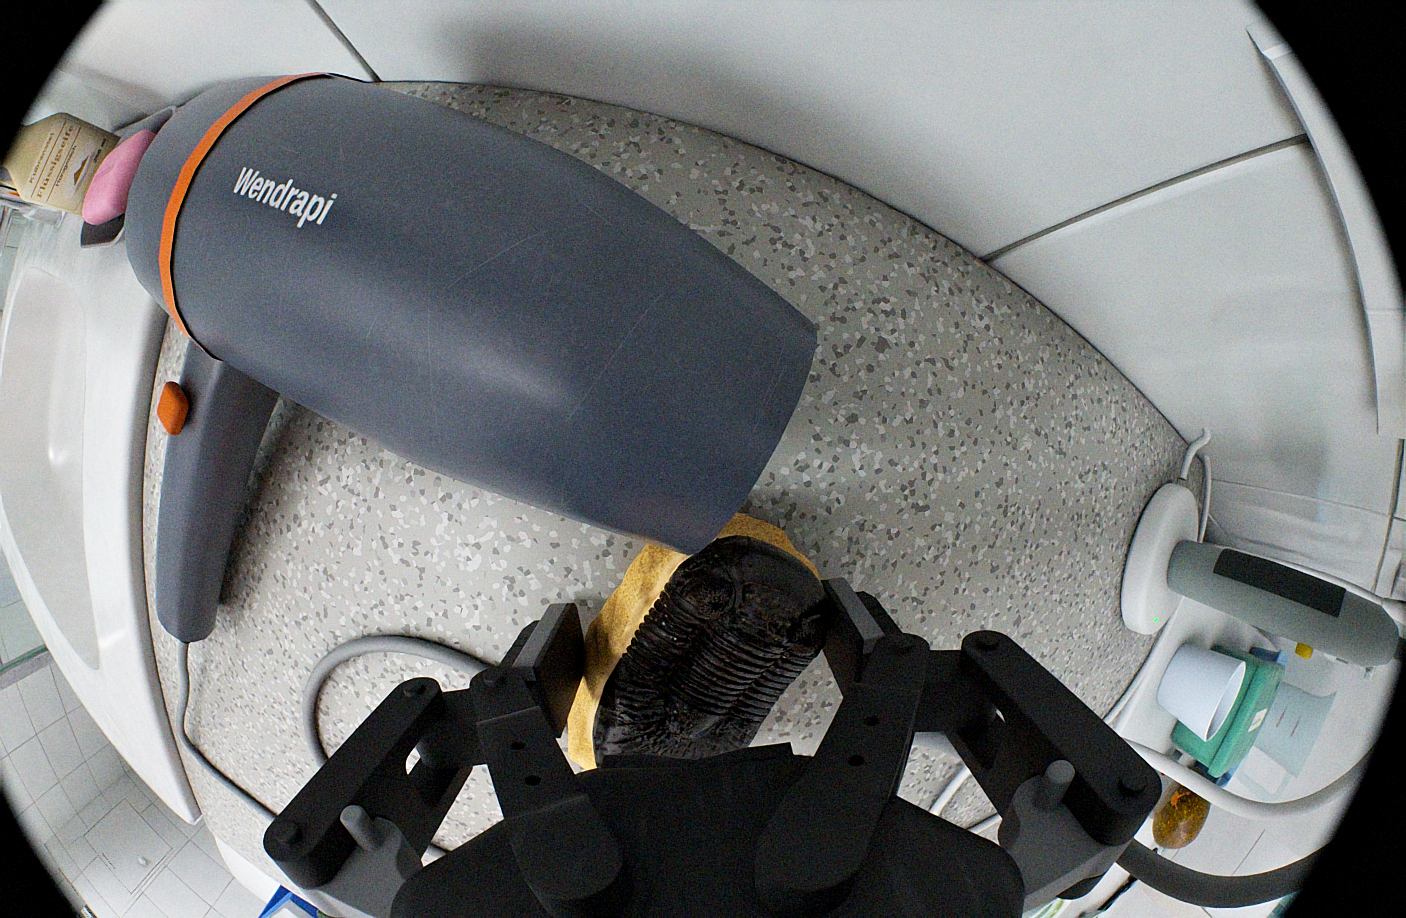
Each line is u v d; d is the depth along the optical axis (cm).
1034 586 15.5
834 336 14.0
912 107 8.6
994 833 17.5
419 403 6.7
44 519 16.2
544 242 6.2
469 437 7.1
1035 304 14.2
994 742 7.4
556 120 12.6
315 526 13.7
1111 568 15.8
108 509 11.5
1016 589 15.4
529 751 6.3
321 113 5.3
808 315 13.8
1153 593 14.2
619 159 12.9
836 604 11.3
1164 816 19.0
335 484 13.6
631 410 6.8
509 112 12.5
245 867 60.6
